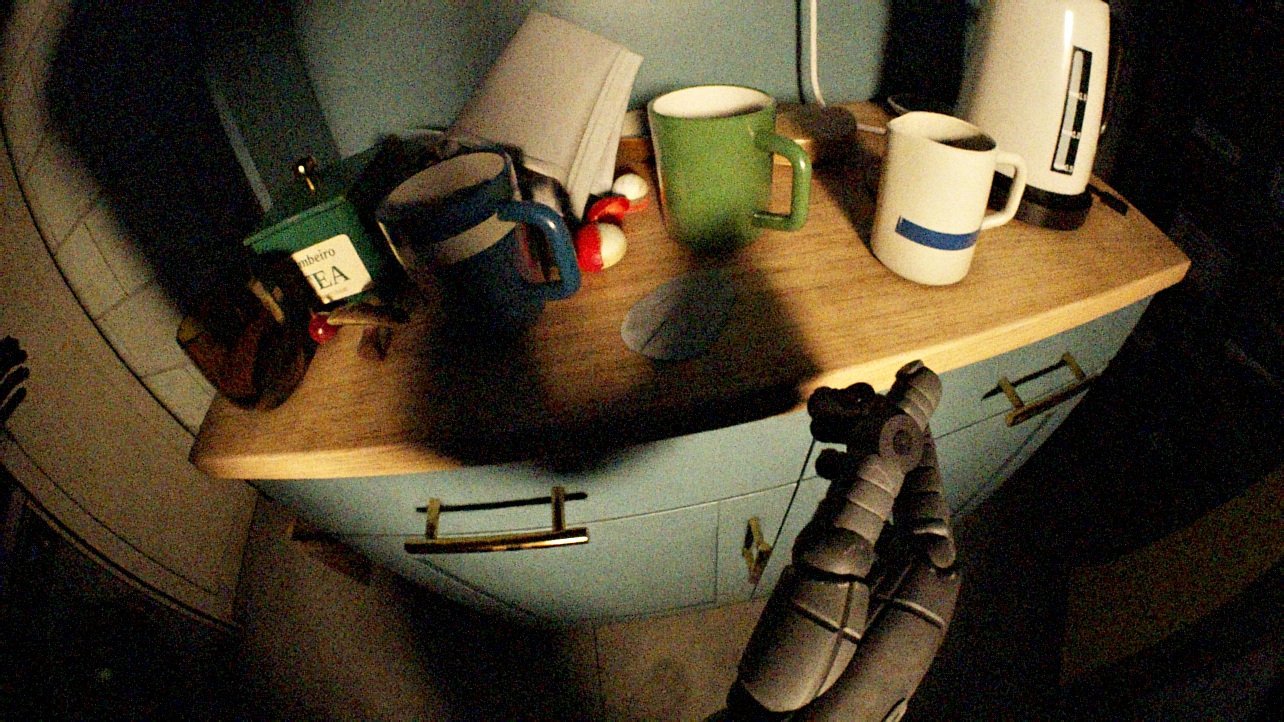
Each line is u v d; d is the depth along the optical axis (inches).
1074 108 8.58
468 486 11.07
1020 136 10.28
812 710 2.38
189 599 22.15
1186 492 19.09
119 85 9.61
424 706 26.79
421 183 9.40
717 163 9.66
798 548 3.37
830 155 14.66
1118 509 29.03
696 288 10.57
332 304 11.66
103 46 7.16
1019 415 10.76
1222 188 17.18
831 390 5.38
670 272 11.26
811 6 14.93
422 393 9.19
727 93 11.11
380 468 8.62
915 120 9.18
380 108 16.94
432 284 8.44
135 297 19.24
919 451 3.52
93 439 16.34
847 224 12.05
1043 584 27.28
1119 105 20.48
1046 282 9.40
